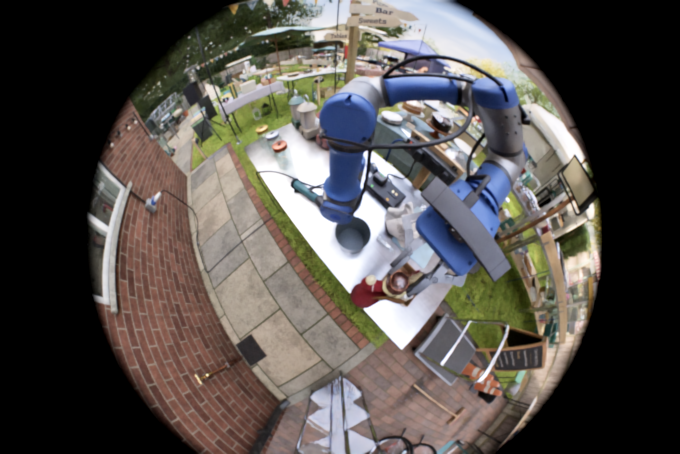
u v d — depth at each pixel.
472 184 0.138
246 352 0.973
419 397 0.867
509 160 0.101
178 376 0.243
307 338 1.097
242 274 1.241
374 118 0.141
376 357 1.059
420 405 0.819
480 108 0.083
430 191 0.126
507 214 1.254
